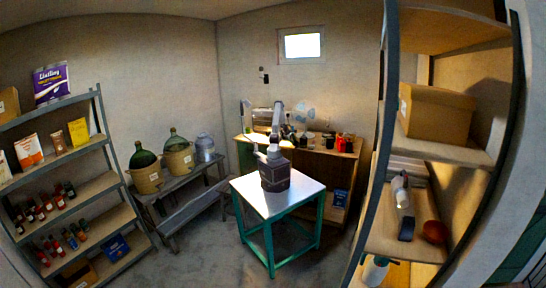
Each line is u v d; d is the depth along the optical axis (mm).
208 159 2212
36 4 342
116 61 1362
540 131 165
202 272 1460
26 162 594
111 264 1229
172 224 1645
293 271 1486
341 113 2033
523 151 212
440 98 436
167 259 1550
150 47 1651
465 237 392
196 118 2434
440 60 842
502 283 642
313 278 1400
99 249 1318
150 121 1848
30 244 609
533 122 178
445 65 769
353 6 1548
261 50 2209
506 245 265
